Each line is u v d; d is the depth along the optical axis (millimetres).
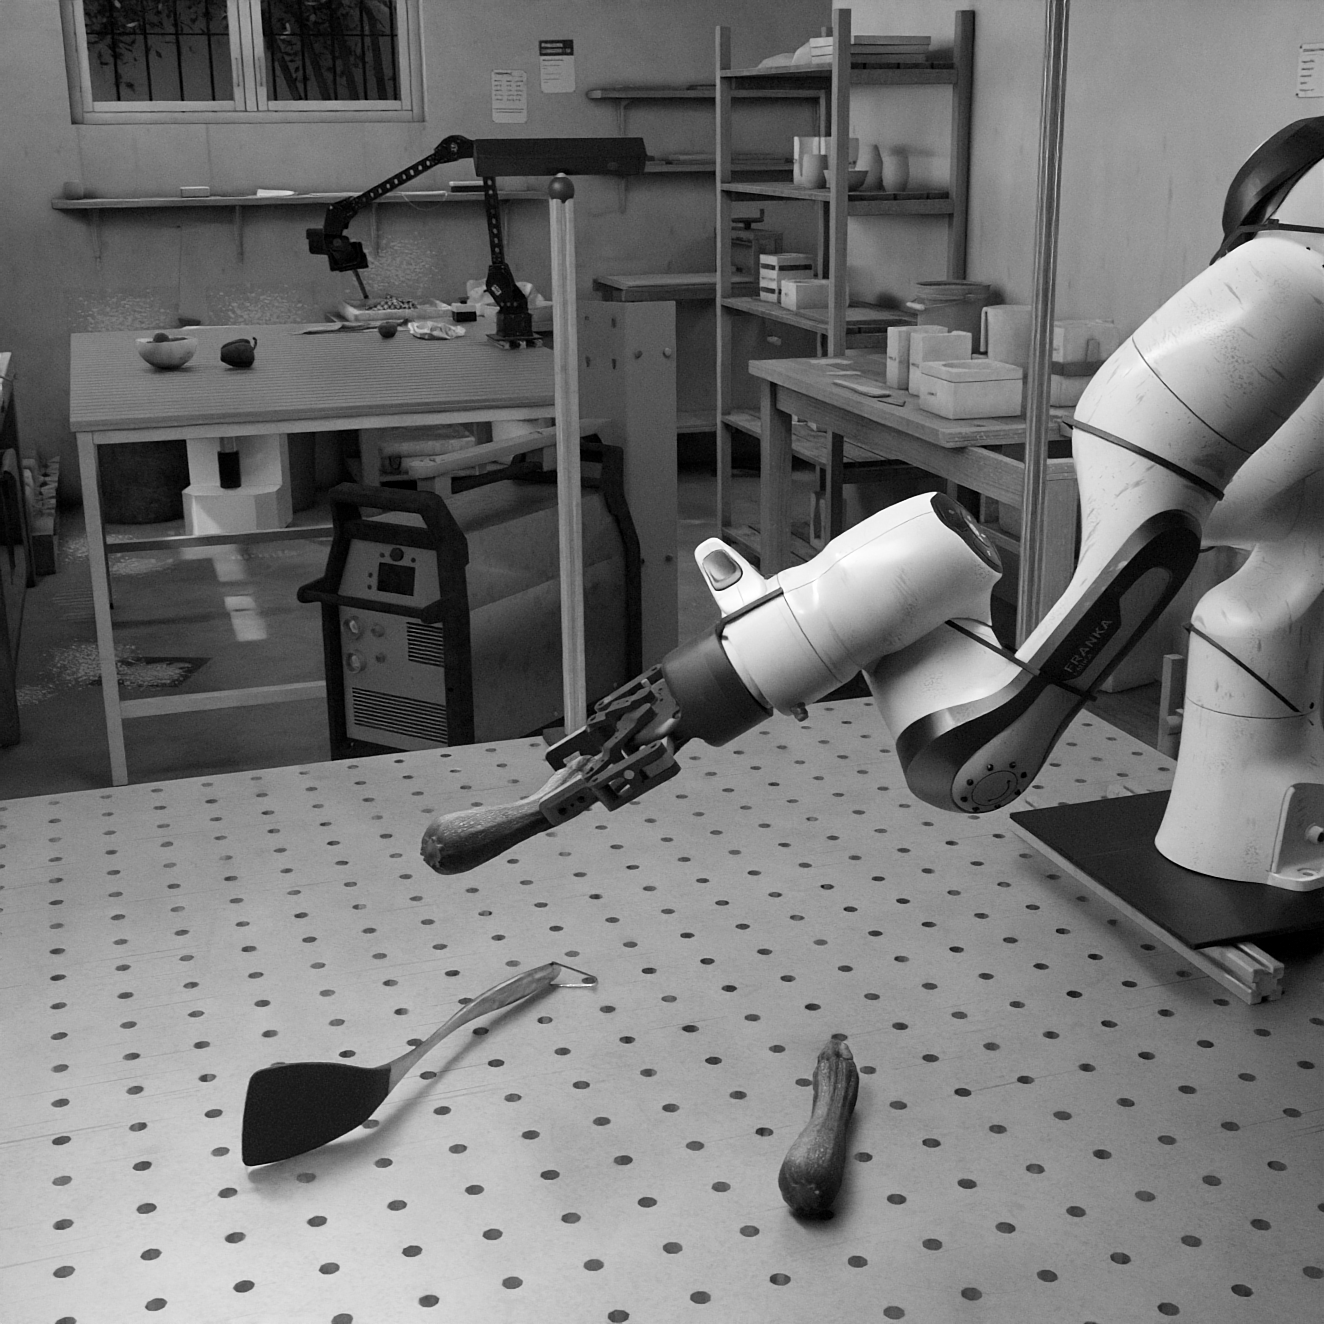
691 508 7218
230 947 1485
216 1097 1257
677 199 7818
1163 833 1572
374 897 1578
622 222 7769
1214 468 1133
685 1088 1265
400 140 7387
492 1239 1109
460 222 7553
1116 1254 1080
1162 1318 1020
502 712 3397
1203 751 1518
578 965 1449
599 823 1740
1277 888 1496
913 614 1177
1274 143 1165
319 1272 1066
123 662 5223
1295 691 1480
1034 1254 1078
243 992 1408
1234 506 1415
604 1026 1352
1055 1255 1077
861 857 1658
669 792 1818
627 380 3772
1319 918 1440
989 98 5038
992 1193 1139
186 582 6120
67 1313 1031
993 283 5120
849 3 5882
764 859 1653
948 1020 1357
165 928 1520
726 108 5943
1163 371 1117
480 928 1516
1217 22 4001
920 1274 1060
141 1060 1307
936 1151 1186
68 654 5305
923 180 5486
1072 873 1610
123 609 5788
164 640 5441
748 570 1217
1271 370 1096
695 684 1207
